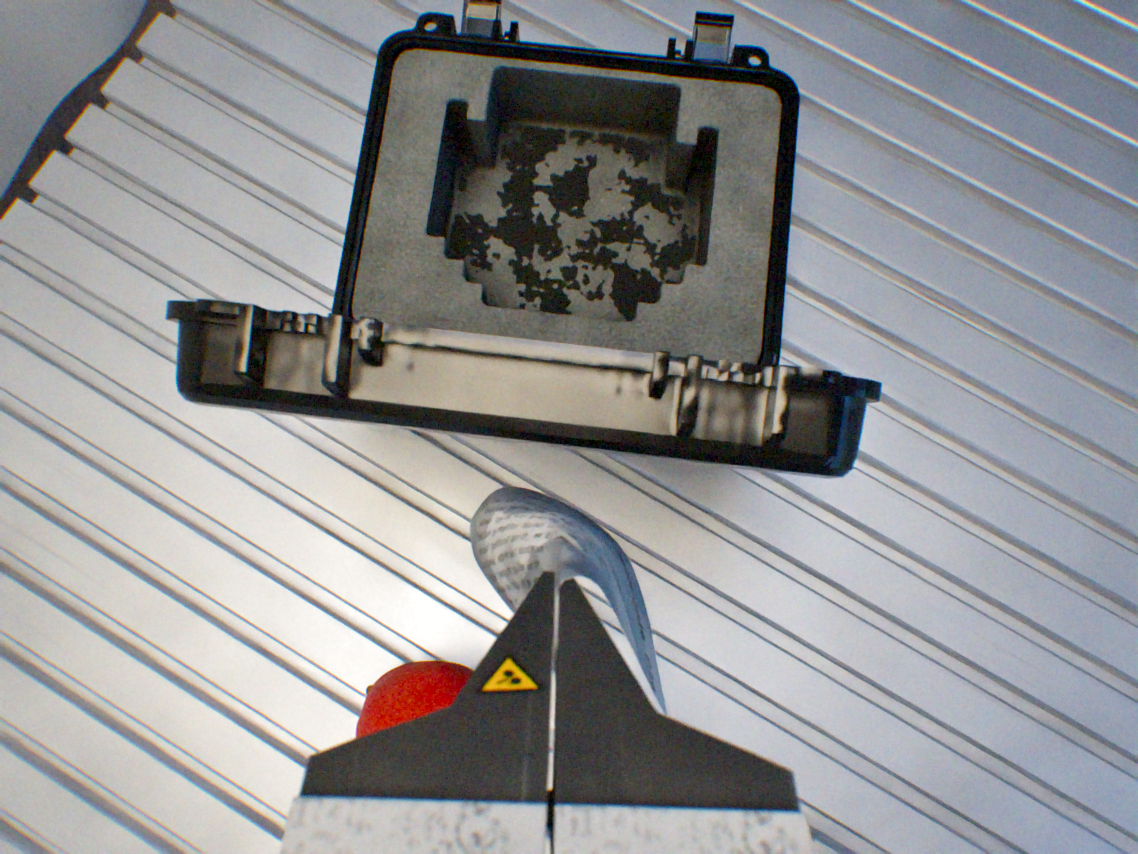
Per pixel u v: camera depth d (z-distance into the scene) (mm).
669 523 502
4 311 527
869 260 539
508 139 534
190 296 541
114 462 521
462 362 274
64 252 534
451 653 488
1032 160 552
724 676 497
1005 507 504
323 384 262
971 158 545
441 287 460
